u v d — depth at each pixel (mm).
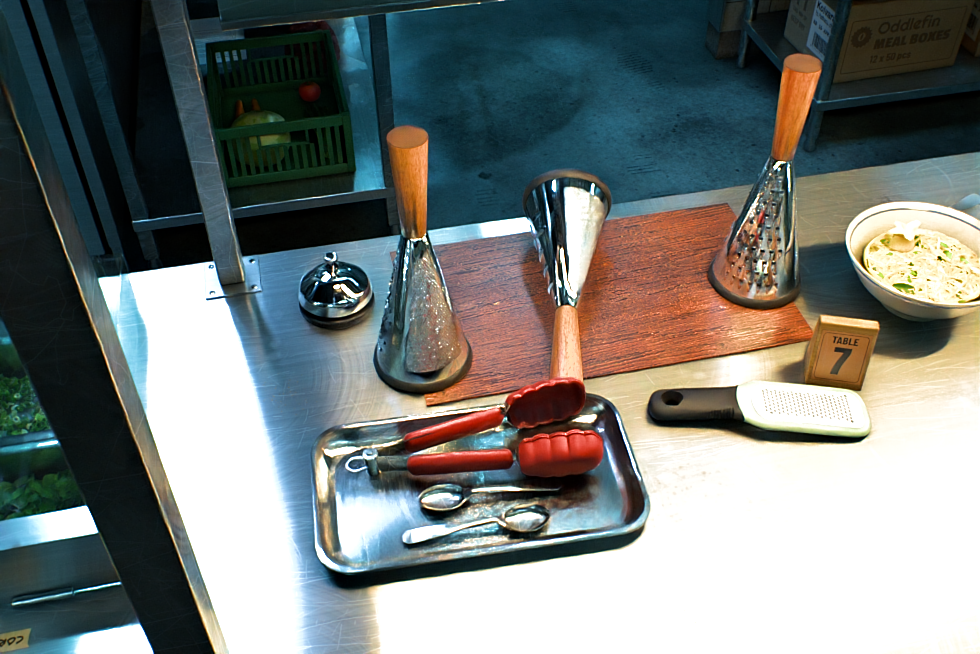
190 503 965
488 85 3275
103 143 2465
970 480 981
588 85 3272
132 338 1130
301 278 1203
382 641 859
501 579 903
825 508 957
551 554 922
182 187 2584
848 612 877
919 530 939
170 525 458
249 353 1112
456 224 2744
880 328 1136
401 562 895
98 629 869
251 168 2558
